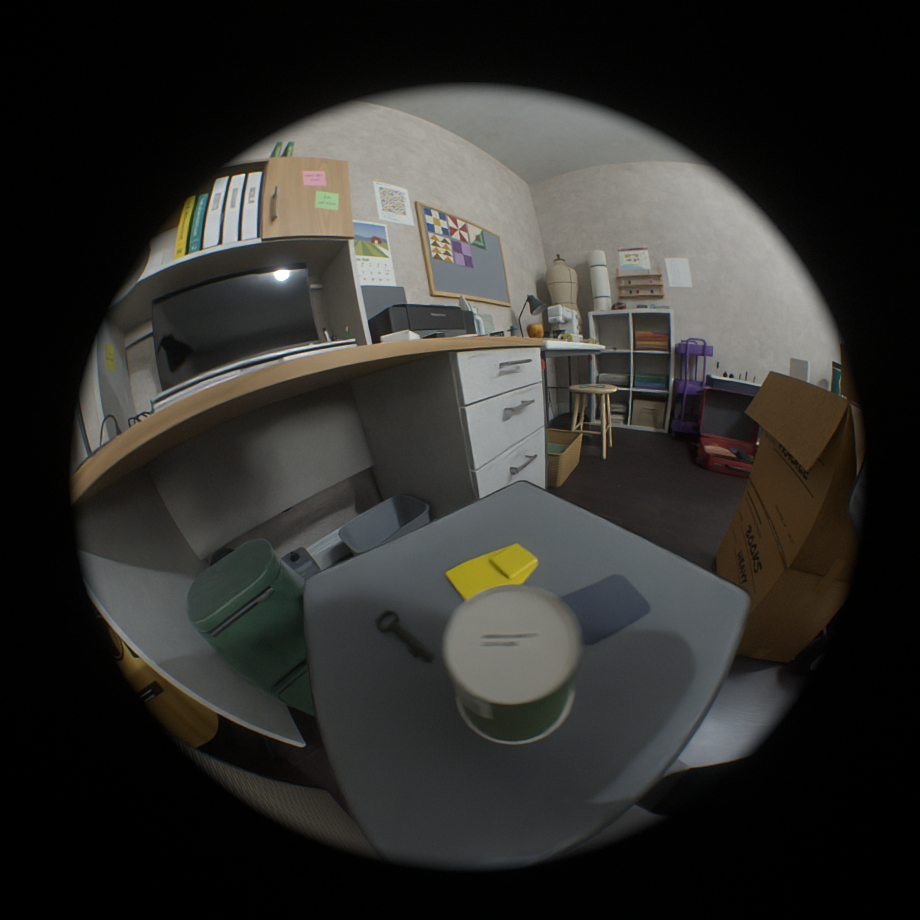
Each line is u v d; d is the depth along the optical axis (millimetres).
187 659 182
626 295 1543
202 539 485
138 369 258
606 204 1147
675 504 918
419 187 749
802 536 172
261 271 386
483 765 99
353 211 608
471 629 114
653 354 1676
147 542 236
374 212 673
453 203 937
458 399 506
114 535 126
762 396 332
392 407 683
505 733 100
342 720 133
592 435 1828
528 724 90
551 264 1829
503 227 1305
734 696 214
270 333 478
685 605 173
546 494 414
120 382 183
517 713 80
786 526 234
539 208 1516
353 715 138
